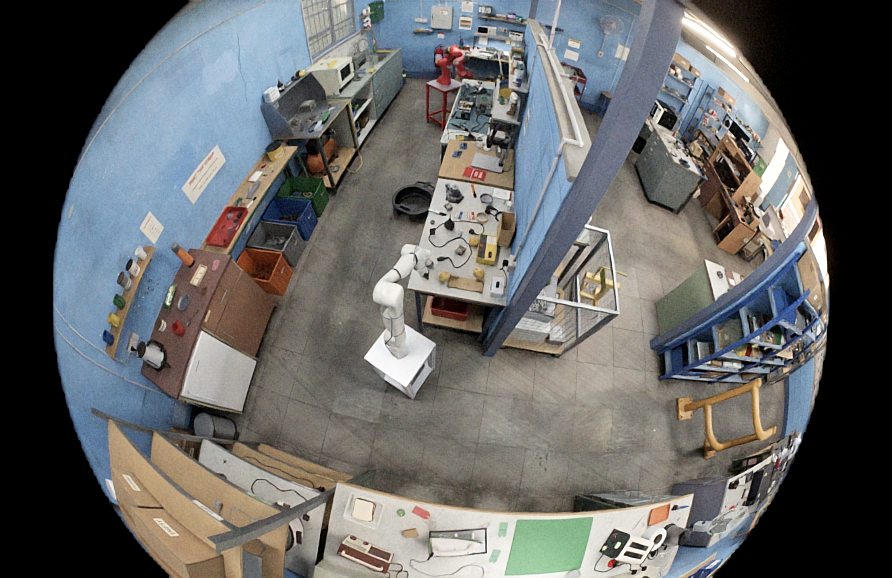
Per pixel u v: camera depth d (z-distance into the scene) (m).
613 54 3.339
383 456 2.065
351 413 2.203
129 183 1.004
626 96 0.478
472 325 2.309
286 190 2.965
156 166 1.219
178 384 1.347
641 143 3.801
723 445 1.628
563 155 0.908
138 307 1.322
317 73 2.522
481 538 1.139
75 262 0.593
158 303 1.537
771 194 3.455
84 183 0.496
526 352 2.474
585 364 2.430
